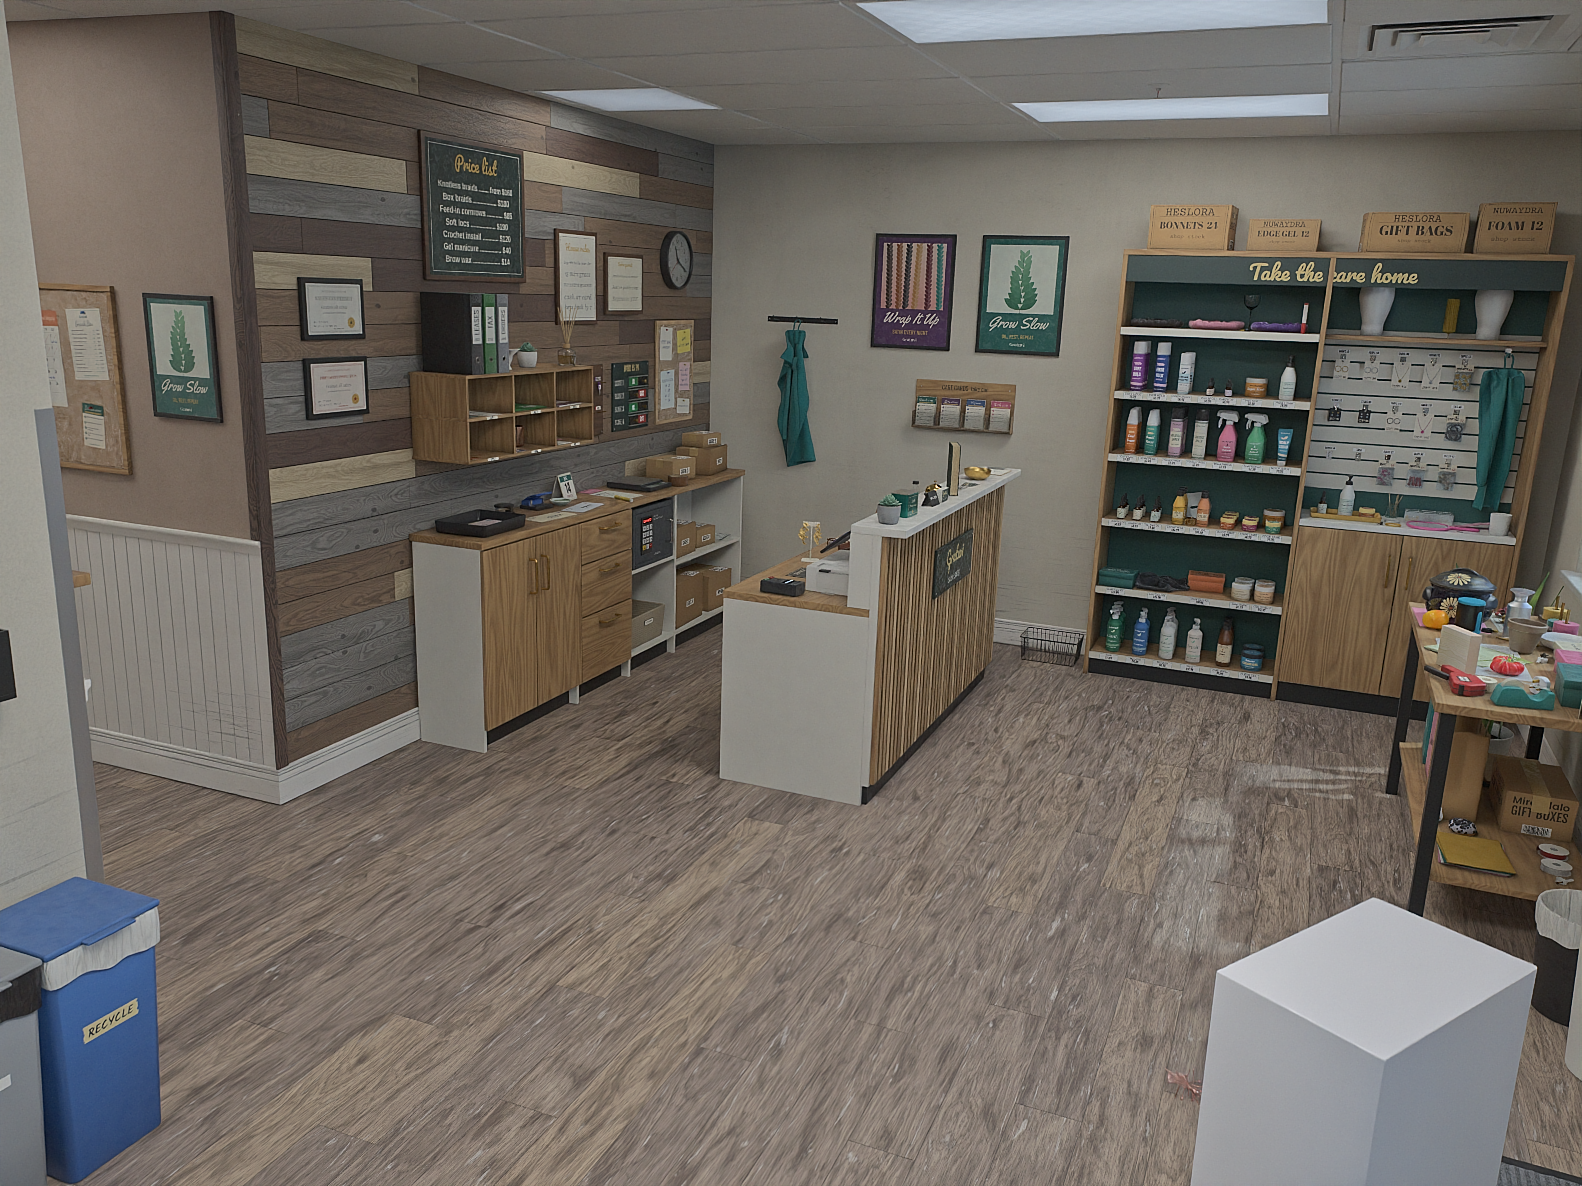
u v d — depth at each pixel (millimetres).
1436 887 4110
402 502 4831
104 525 4465
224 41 3817
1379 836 4487
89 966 2520
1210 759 5176
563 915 3721
